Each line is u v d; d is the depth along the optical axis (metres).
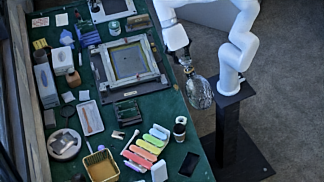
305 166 3.423
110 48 3.072
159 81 2.938
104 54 3.031
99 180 2.600
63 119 2.854
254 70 3.959
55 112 2.888
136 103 2.861
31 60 3.051
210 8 4.110
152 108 2.857
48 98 2.845
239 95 2.836
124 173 2.618
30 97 2.839
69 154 2.668
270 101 3.769
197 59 4.069
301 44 4.088
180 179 2.575
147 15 3.193
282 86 3.845
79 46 3.188
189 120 2.790
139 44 3.085
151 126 2.783
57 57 3.041
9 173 1.867
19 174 1.948
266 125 3.643
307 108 3.707
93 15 3.327
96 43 3.181
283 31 4.188
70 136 2.725
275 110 3.717
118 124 2.807
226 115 2.985
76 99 2.934
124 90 2.928
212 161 3.482
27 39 3.125
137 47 3.071
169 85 2.927
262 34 4.184
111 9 3.347
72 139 2.712
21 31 3.162
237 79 2.807
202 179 2.566
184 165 2.613
